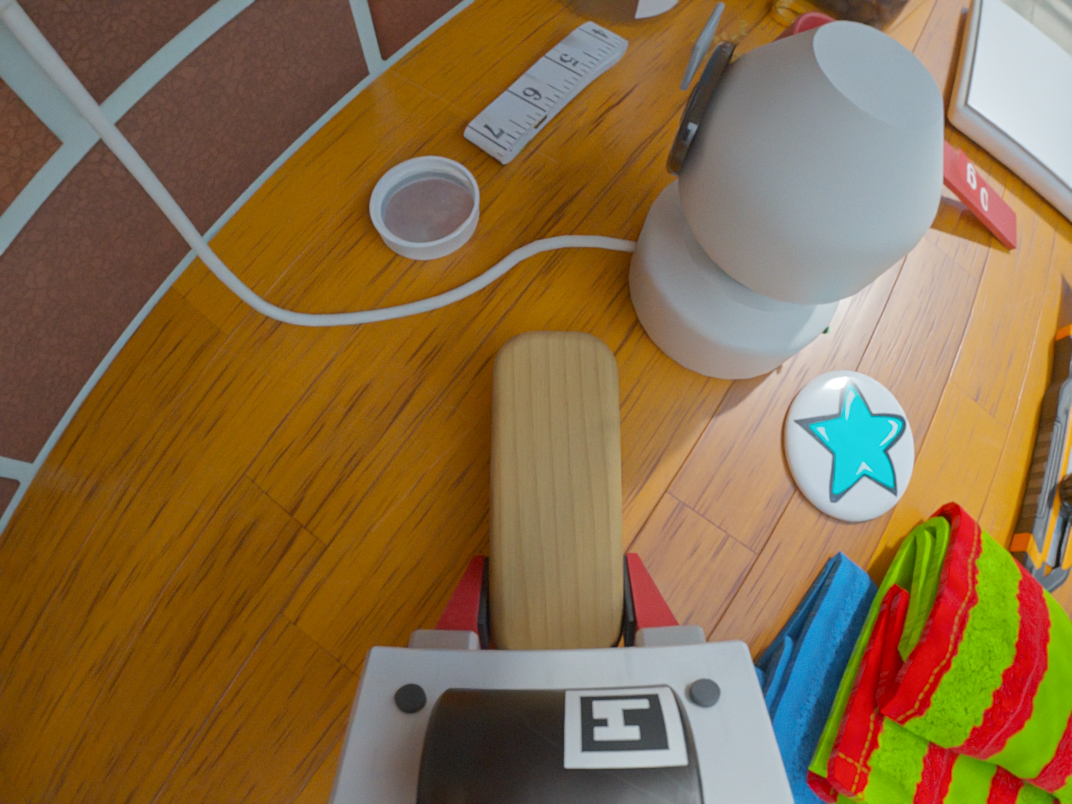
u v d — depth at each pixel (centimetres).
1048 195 23.0
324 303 19.2
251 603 16.4
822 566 18.1
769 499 18.6
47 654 14.9
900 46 10.0
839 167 10.0
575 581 14.2
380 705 9.5
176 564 16.4
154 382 17.9
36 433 15.6
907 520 18.7
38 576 15.6
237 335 18.6
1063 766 11.5
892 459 18.7
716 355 17.5
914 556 17.0
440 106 21.8
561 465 14.9
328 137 21.0
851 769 12.0
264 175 20.3
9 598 15.2
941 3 27.9
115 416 17.5
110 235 14.7
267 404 18.1
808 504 18.6
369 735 8.9
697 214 13.4
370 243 19.9
